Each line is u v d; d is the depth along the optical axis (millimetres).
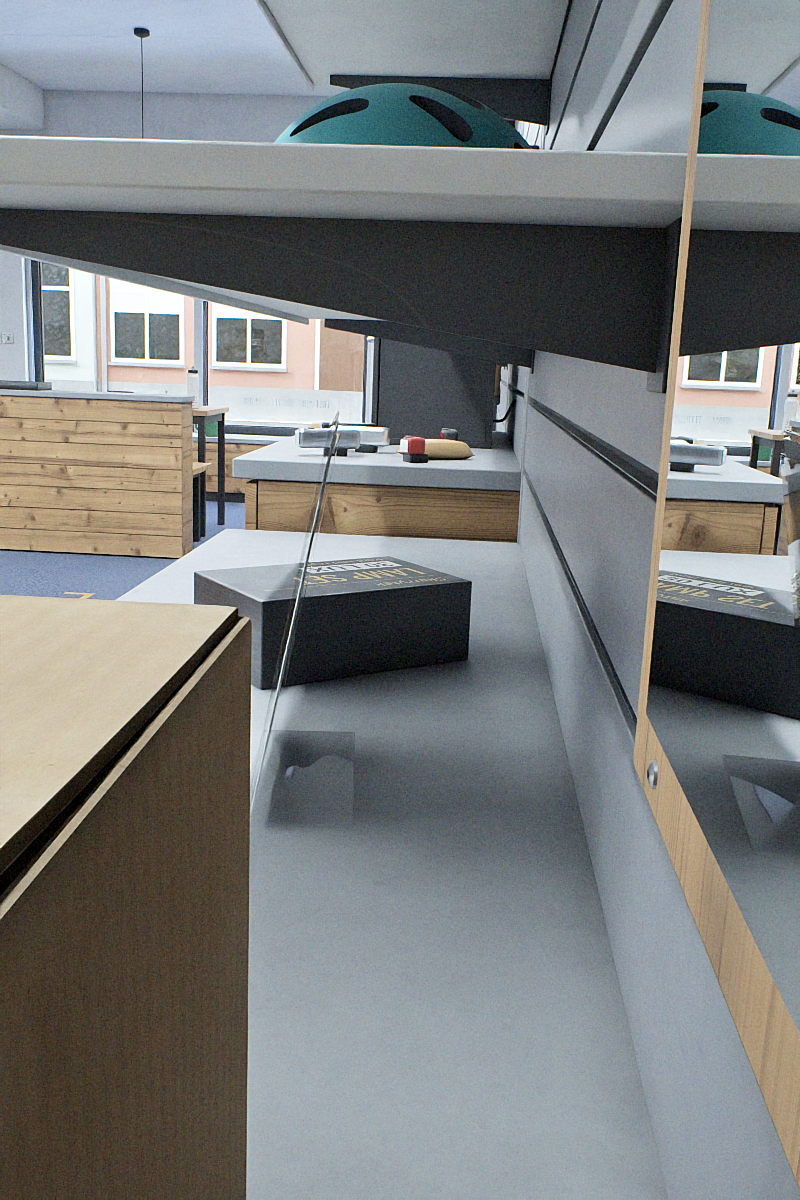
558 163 358
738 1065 263
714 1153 282
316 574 928
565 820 616
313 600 844
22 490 5668
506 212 392
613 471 559
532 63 1296
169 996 200
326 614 853
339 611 859
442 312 427
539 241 419
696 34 391
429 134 812
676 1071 333
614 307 422
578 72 932
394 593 885
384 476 1622
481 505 1625
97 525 5678
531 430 1400
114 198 396
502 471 1608
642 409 471
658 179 357
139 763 175
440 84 1374
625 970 438
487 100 1374
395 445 2012
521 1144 358
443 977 453
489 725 774
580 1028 422
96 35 6354
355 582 901
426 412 2006
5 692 191
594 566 620
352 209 400
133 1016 176
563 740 749
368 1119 367
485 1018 426
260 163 365
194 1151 227
